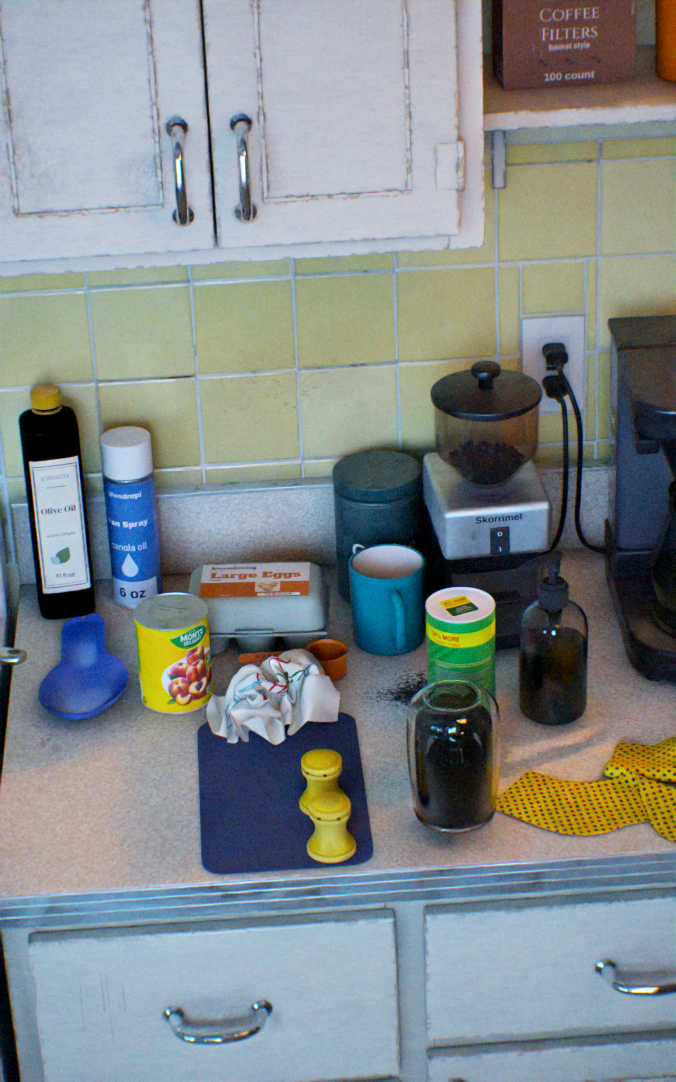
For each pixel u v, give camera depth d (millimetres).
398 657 2563
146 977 2290
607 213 2593
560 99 2355
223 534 2724
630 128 2553
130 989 2296
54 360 2632
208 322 2623
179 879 2225
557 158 2561
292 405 2675
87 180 2205
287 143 2201
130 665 2571
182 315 2617
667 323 2534
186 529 2718
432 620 2286
